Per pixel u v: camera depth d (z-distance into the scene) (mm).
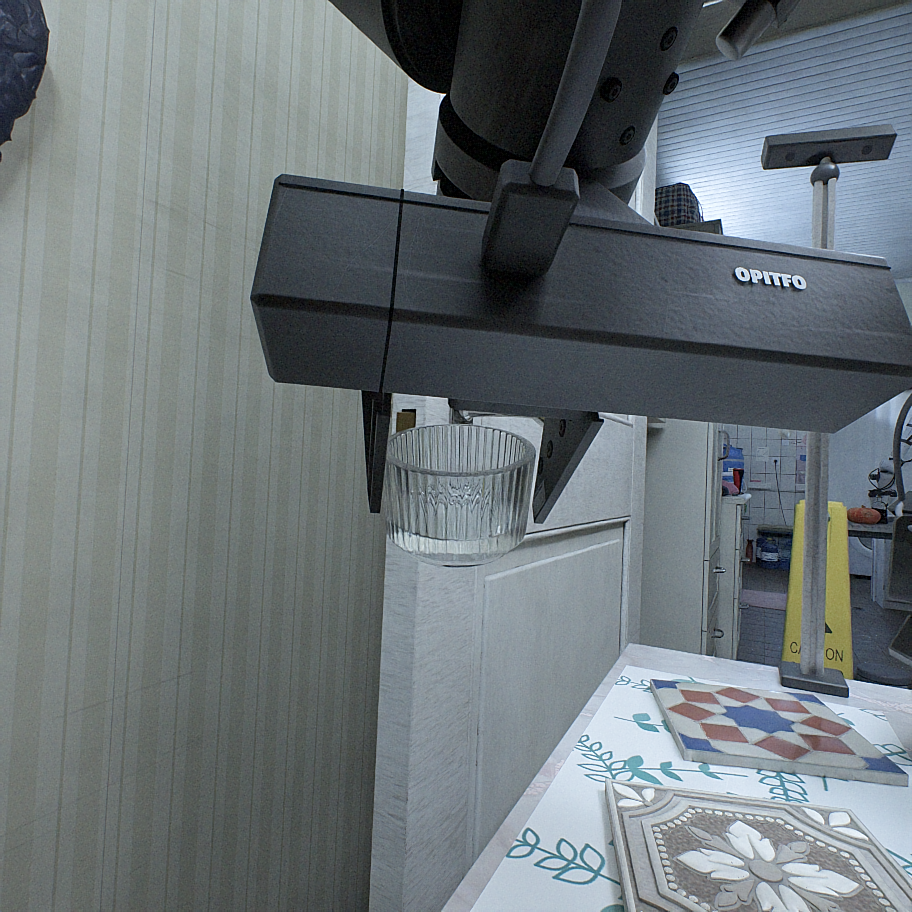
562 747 456
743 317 107
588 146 143
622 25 122
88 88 613
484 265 101
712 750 437
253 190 811
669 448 2402
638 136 149
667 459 2403
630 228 112
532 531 763
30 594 577
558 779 403
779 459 6863
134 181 660
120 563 657
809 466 629
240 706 814
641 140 152
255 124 811
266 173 831
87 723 629
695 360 105
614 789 378
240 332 797
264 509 844
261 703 848
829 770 422
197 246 734
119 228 646
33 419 575
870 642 3604
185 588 731
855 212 3762
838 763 425
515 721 747
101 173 627
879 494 3711
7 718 562
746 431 7065
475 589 636
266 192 832
